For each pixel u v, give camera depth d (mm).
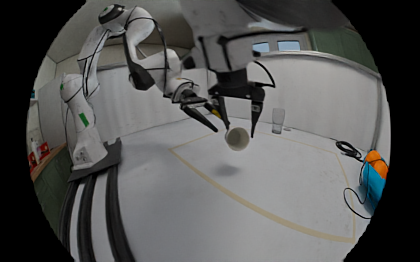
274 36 878
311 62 376
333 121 384
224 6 53
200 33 89
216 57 109
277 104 728
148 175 285
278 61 577
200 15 67
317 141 414
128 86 640
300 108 587
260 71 726
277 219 134
